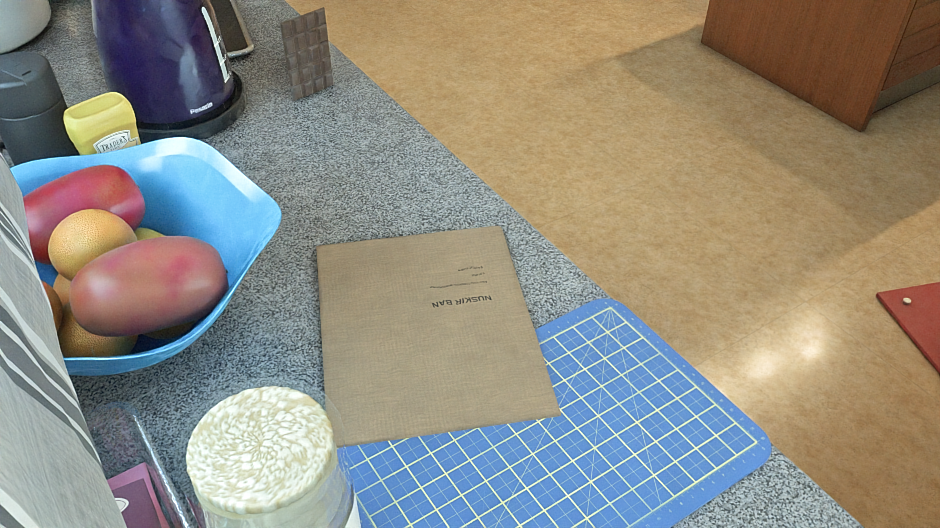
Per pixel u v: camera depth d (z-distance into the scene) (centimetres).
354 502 54.7
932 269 217.7
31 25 128.5
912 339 199.0
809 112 273.2
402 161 107.5
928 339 197.9
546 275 91.8
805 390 188.2
